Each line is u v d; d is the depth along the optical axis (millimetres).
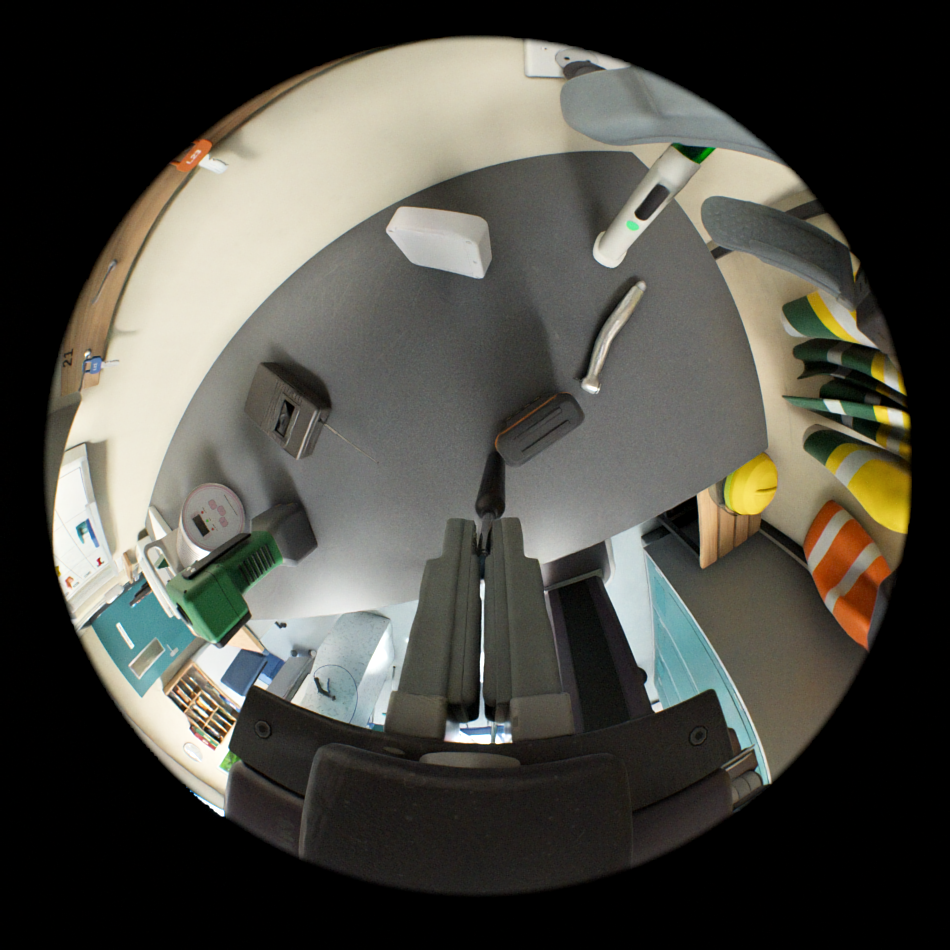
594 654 636
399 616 1484
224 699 1261
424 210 124
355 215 171
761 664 293
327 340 222
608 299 190
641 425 216
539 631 57
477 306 204
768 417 534
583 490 238
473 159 142
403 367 224
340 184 119
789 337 313
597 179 146
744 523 674
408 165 128
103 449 102
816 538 294
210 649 1539
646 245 166
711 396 199
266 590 335
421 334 215
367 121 57
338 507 268
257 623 802
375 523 268
